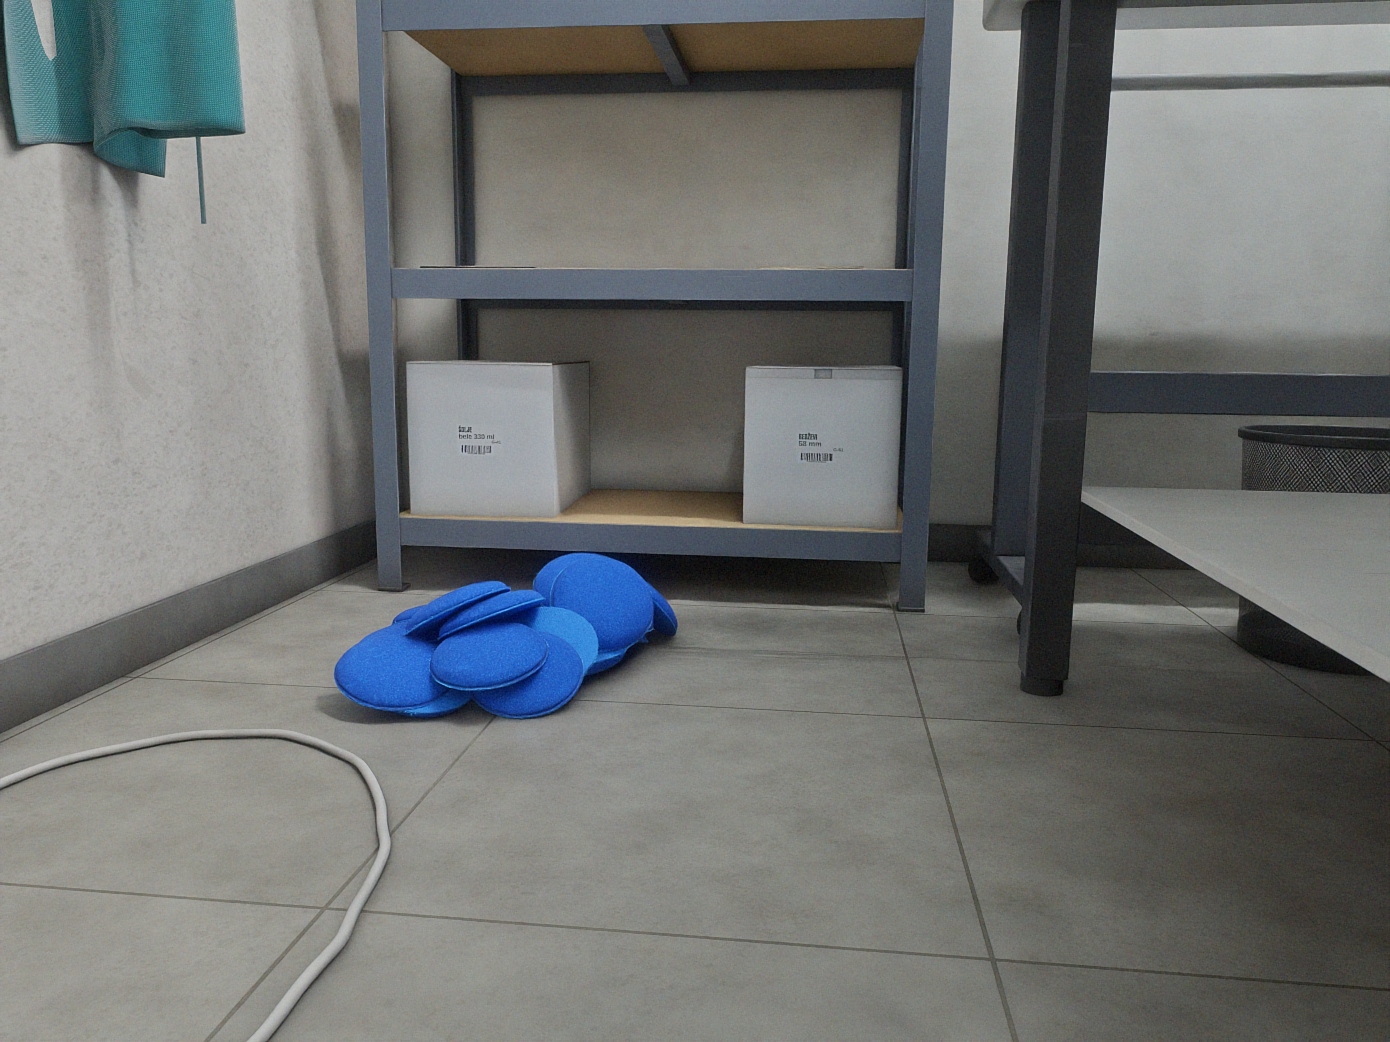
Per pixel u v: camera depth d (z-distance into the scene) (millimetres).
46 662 1094
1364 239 1771
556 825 850
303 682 1202
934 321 1487
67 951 666
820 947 680
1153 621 1521
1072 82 1077
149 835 824
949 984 642
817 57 1746
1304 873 785
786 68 1816
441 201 1946
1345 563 759
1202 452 1858
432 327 1987
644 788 923
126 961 656
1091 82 1074
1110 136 1792
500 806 884
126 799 889
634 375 1956
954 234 1848
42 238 1080
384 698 1068
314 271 1662
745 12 1453
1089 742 1044
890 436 1550
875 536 1550
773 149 1861
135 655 1237
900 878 771
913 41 1649
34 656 1076
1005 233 1838
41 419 1087
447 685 1075
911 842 827
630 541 1595
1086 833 846
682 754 1002
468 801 893
